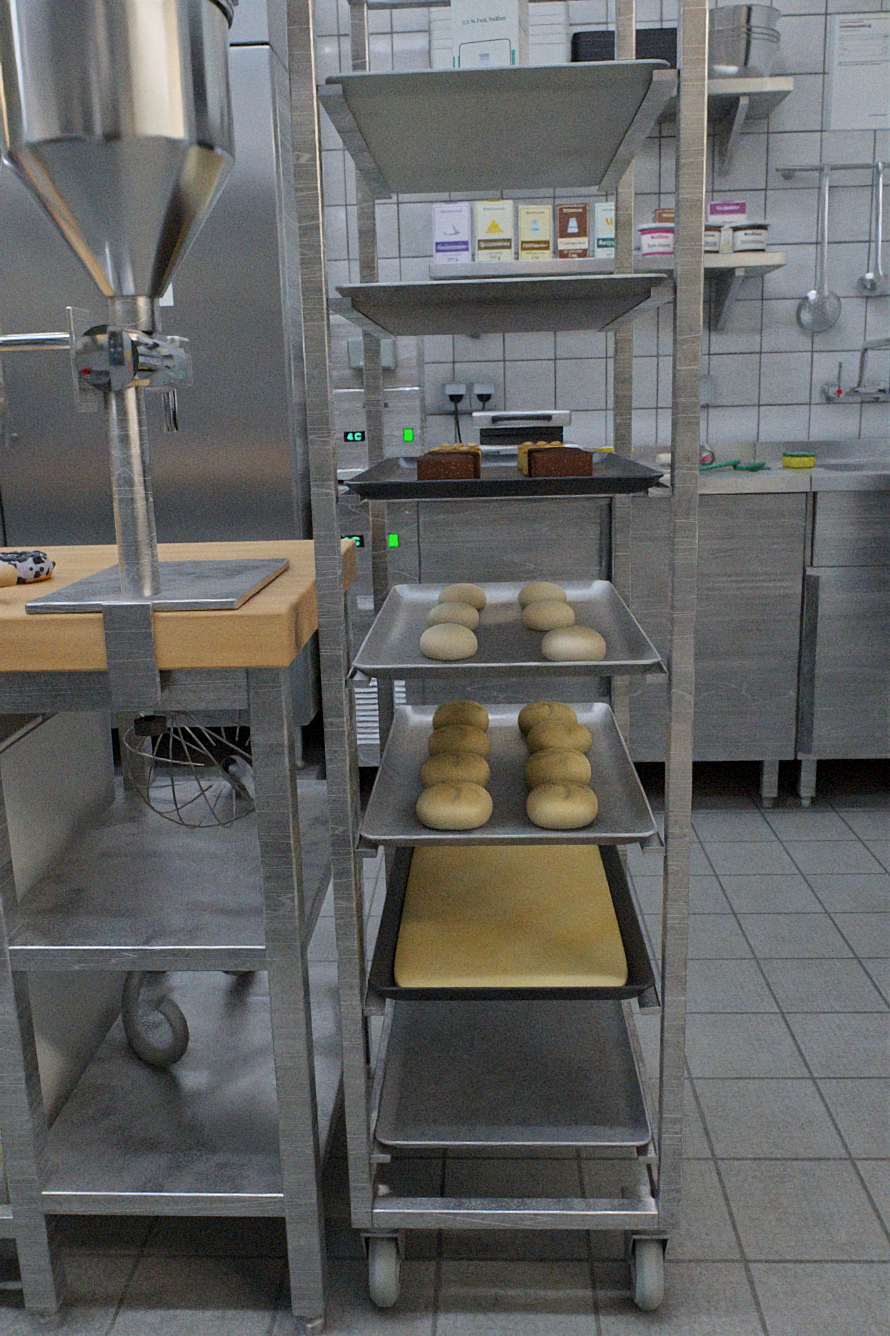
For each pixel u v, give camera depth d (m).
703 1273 1.404
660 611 2.833
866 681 2.850
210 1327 1.343
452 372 3.318
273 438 2.654
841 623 2.819
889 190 3.147
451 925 1.404
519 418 2.790
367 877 2.626
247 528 2.706
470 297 1.069
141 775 1.723
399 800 1.346
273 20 2.503
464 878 1.541
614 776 1.408
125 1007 1.618
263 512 2.695
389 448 2.943
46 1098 1.482
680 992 1.203
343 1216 1.524
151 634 1.106
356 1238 1.483
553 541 2.804
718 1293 1.372
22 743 1.407
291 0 0.997
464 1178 1.592
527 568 2.823
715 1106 1.737
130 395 1.089
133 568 1.124
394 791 1.378
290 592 1.207
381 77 1.020
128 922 1.277
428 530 2.812
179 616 1.107
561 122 1.152
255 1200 1.284
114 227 1.061
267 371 2.619
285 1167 1.270
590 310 1.208
